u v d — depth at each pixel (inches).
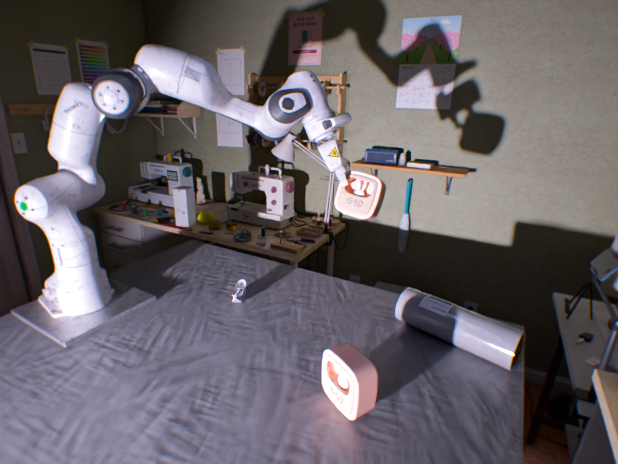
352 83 80.50
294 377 32.79
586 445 33.81
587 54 60.44
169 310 42.74
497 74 67.48
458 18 67.67
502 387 31.87
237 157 100.53
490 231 75.83
